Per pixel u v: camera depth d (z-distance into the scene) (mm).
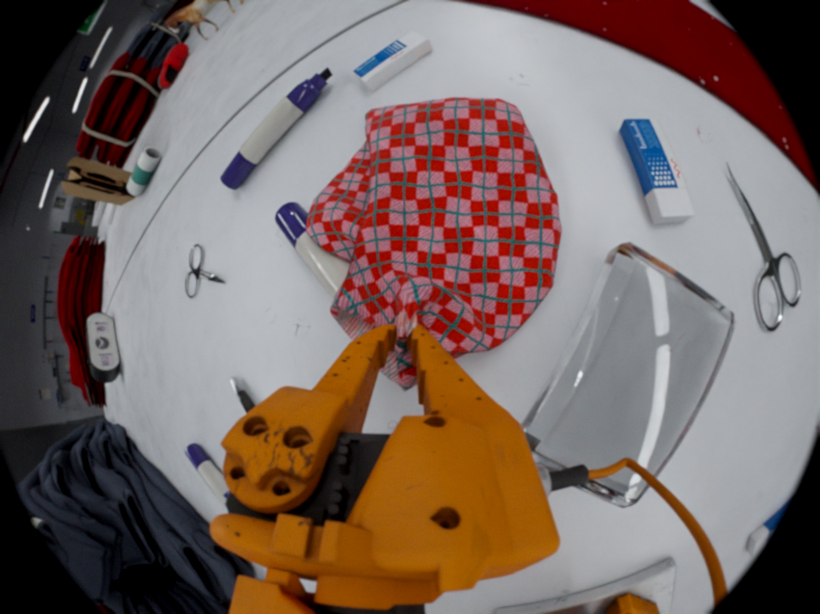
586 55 109
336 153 178
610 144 110
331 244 145
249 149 190
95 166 336
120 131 481
